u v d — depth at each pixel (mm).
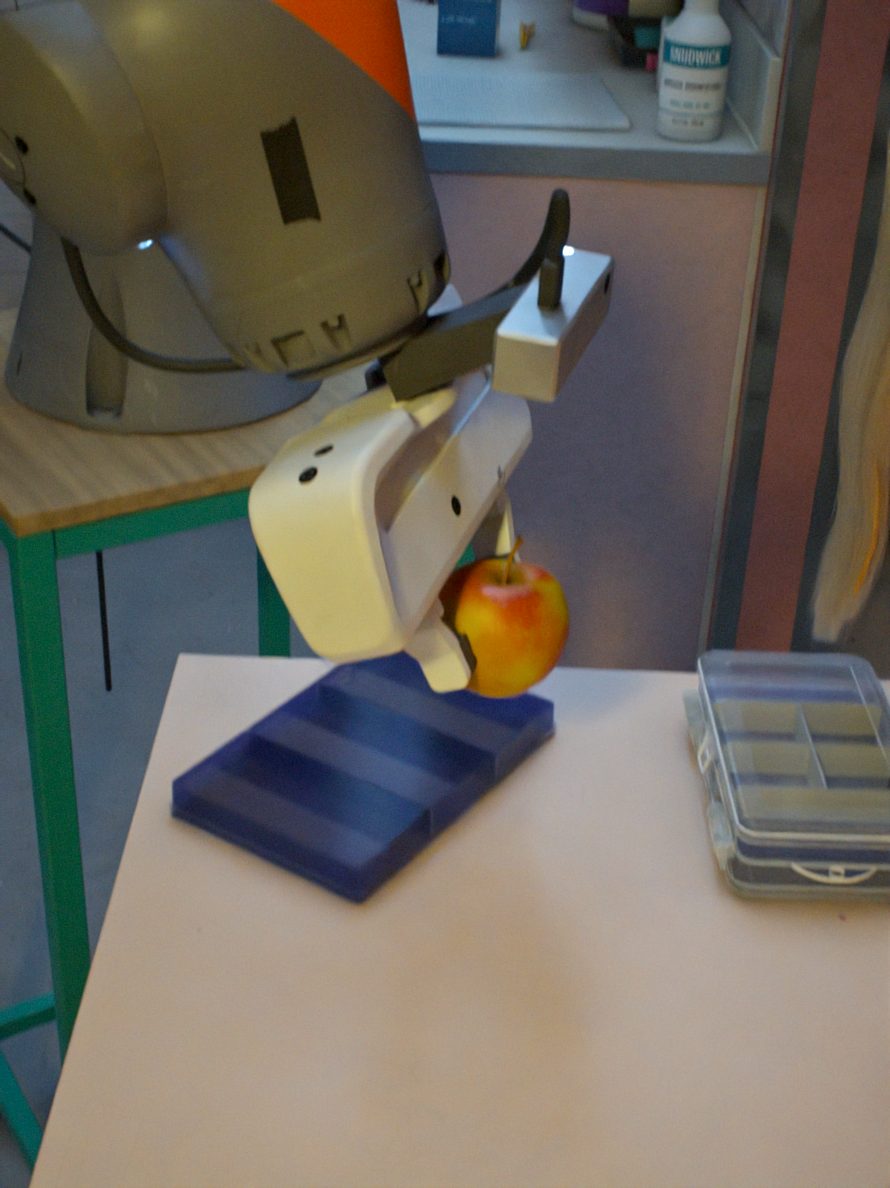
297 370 650
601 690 958
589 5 2355
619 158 1832
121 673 2546
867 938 783
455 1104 684
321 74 590
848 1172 662
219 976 743
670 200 1858
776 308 1877
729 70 2042
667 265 1895
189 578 2806
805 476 1980
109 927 768
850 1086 702
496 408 752
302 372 664
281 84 582
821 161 1797
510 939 772
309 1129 669
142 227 602
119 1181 643
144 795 855
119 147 572
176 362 727
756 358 1906
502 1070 701
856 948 776
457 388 689
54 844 1223
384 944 765
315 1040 712
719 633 2085
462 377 732
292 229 612
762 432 1951
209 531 2954
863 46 1738
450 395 680
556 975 752
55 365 1209
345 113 602
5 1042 1880
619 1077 701
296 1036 713
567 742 911
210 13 567
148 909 779
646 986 749
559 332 614
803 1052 718
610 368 1956
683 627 2128
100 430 1204
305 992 736
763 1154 668
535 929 779
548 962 760
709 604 2111
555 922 783
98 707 2464
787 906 800
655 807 864
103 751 2369
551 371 614
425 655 695
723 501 2040
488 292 1911
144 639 2633
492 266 1896
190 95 573
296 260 617
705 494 2036
